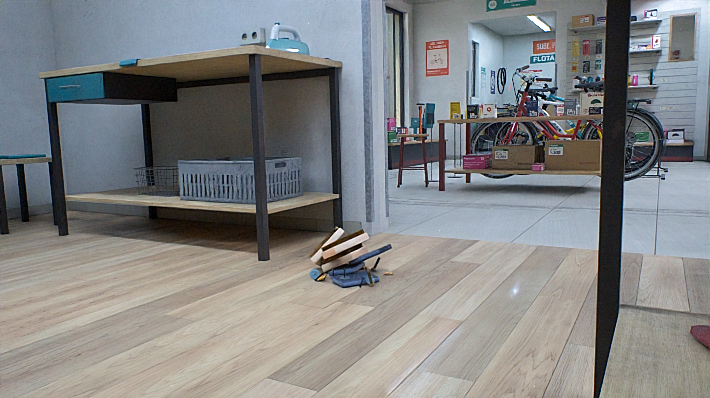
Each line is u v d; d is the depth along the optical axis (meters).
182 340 1.442
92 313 1.681
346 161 2.825
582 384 1.143
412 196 4.388
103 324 1.580
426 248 2.474
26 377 1.243
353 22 2.707
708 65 7.417
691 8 7.434
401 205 3.890
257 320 1.582
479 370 1.222
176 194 2.973
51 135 2.952
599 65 7.912
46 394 1.158
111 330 1.530
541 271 2.036
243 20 3.049
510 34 14.456
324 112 2.856
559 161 4.424
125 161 3.702
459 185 5.134
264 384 1.179
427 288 1.856
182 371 1.254
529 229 2.872
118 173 3.754
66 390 1.174
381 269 2.123
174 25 3.319
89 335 1.496
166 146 3.483
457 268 2.109
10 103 3.690
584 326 1.471
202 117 3.296
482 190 4.693
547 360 1.264
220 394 1.138
